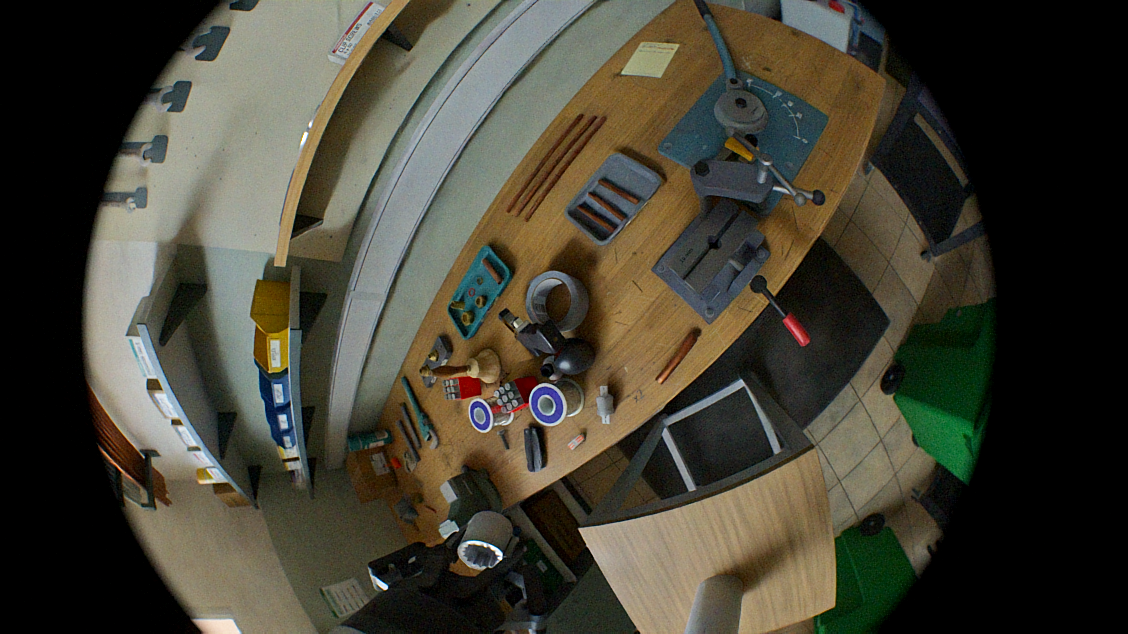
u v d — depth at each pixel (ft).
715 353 1.121
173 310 0.531
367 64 0.718
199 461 0.871
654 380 1.301
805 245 0.831
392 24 0.507
